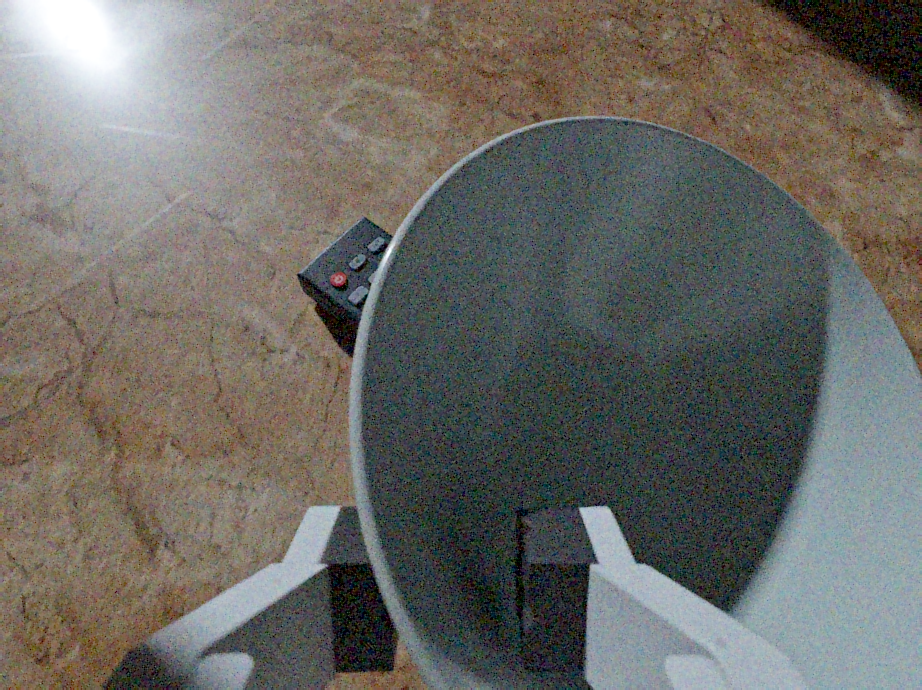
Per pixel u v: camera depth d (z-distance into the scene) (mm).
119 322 306
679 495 129
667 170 121
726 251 130
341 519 87
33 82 385
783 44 425
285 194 348
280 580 72
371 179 355
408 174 358
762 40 426
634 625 70
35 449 275
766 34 430
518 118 382
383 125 376
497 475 113
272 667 69
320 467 275
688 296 134
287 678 72
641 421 133
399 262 85
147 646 60
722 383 135
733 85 403
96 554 255
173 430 281
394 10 428
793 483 125
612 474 126
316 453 278
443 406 103
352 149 365
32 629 241
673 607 68
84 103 377
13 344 299
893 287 331
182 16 419
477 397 114
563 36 421
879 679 98
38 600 246
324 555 78
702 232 129
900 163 375
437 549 86
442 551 88
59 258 323
